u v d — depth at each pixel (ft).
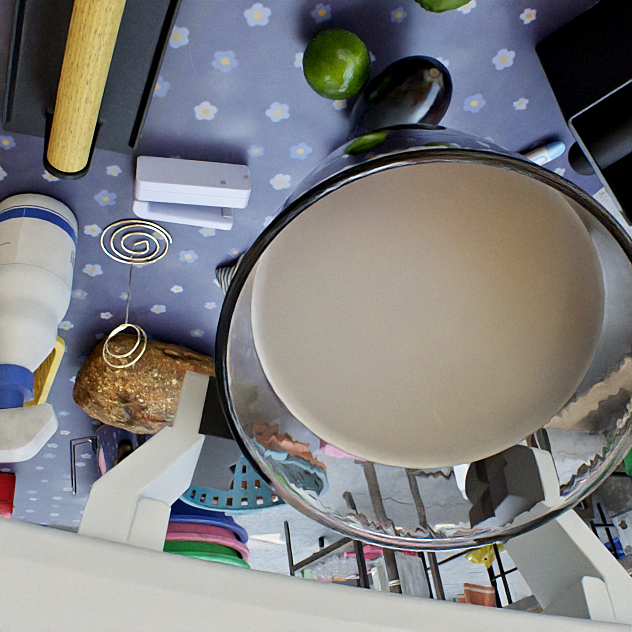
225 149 1.915
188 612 0.293
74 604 0.279
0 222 1.858
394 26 1.663
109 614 0.281
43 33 1.504
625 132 1.608
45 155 1.577
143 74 1.640
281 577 0.325
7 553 0.286
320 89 1.593
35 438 1.563
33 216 1.868
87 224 2.072
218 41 1.630
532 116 1.967
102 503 0.348
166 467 0.380
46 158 1.572
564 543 0.436
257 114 1.831
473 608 0.343
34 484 3.600
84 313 2.432
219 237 2.210
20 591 0.276
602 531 17.052
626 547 11.855
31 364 1.702
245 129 1.867
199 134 1.857
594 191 2.285
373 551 11.176
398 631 0.316
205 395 0.434
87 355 2.653
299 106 1.829
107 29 1.296
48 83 1.615
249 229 2.200
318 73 1.560
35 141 1.786
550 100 1.924
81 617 0.276
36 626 0.267
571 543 0.431
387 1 1.603
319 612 0.312
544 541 0.451
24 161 1.835
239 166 1.961
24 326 1.688
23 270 1.748
